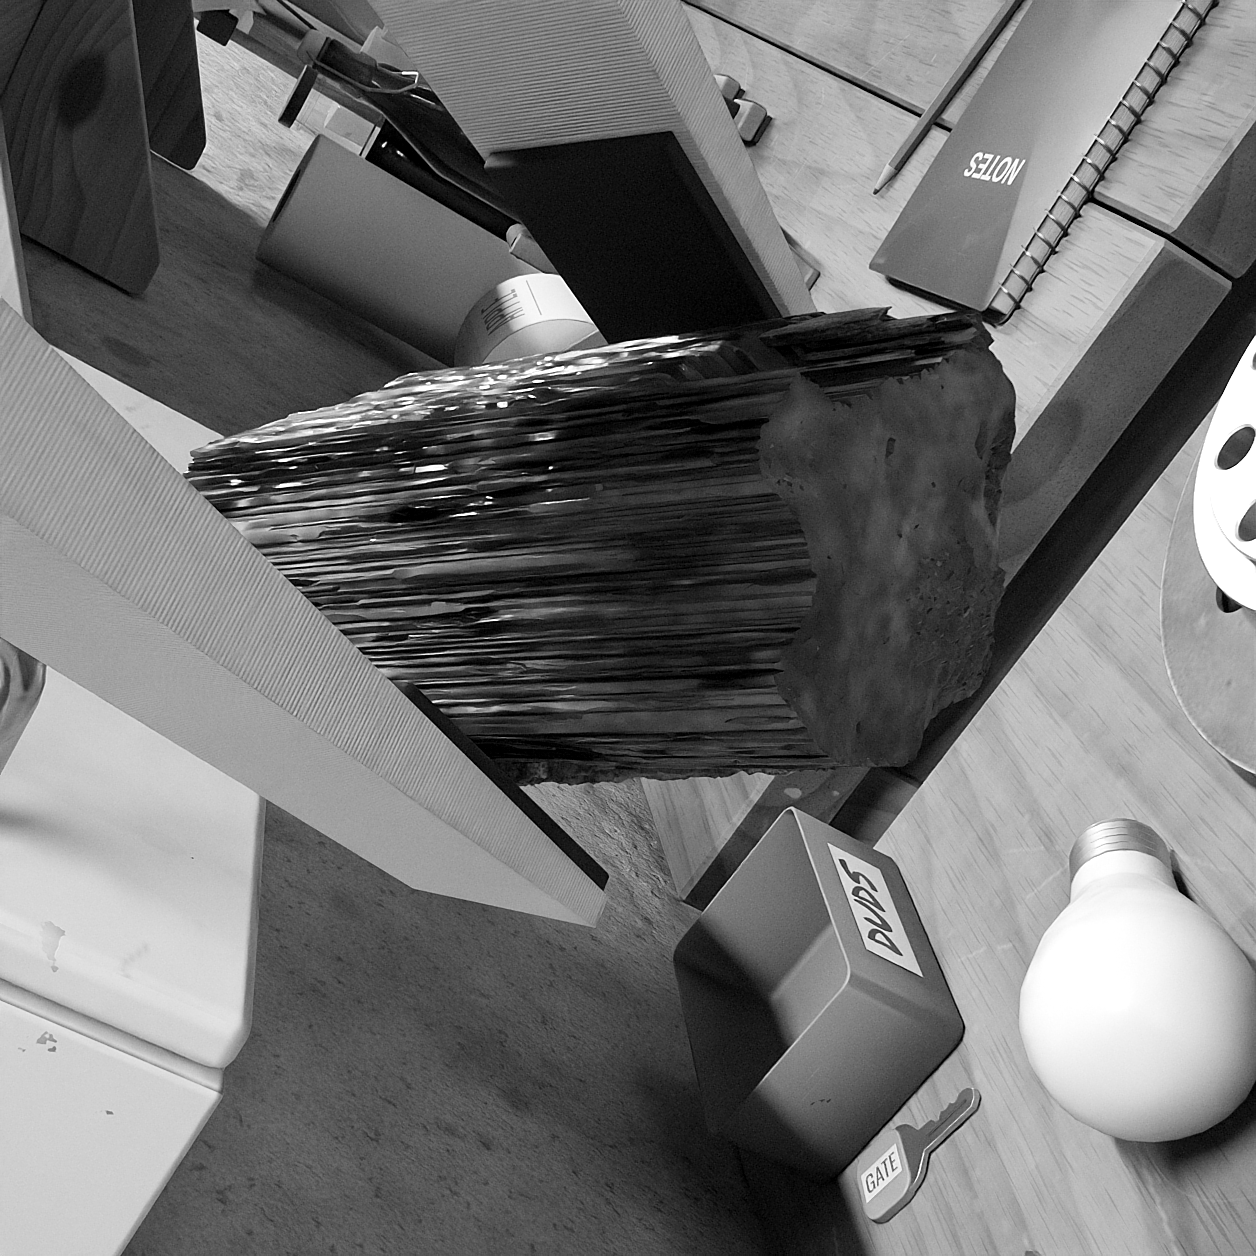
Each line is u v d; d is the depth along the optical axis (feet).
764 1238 2.018
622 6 0.465
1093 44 2.534
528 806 0.481
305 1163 1.704
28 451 0.340
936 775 2.119
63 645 0.419
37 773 1.098
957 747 2.106
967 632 0.500
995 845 1.950
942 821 2.064
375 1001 2.011
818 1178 1.930
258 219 5.267
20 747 1.113
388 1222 1.696
